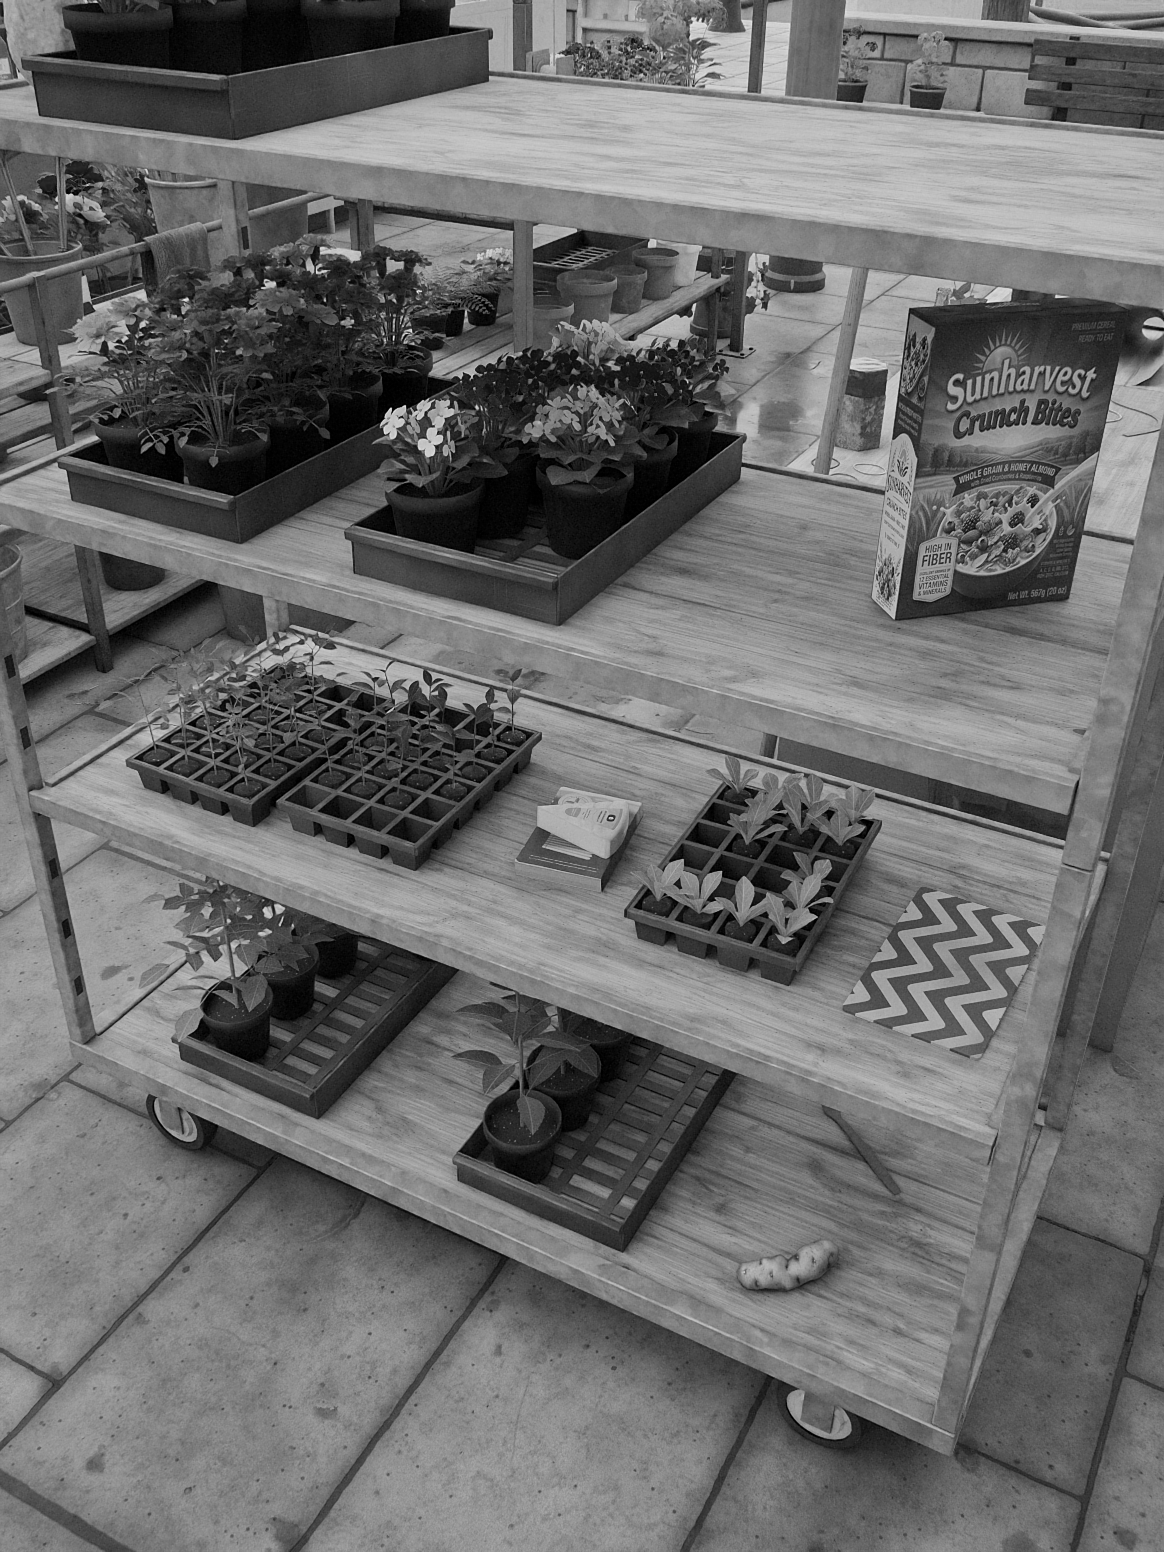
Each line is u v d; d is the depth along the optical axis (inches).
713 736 133.86
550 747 82.54
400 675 89.24
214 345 64.56
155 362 67.41
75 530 66.25
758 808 71.52
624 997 65.03
